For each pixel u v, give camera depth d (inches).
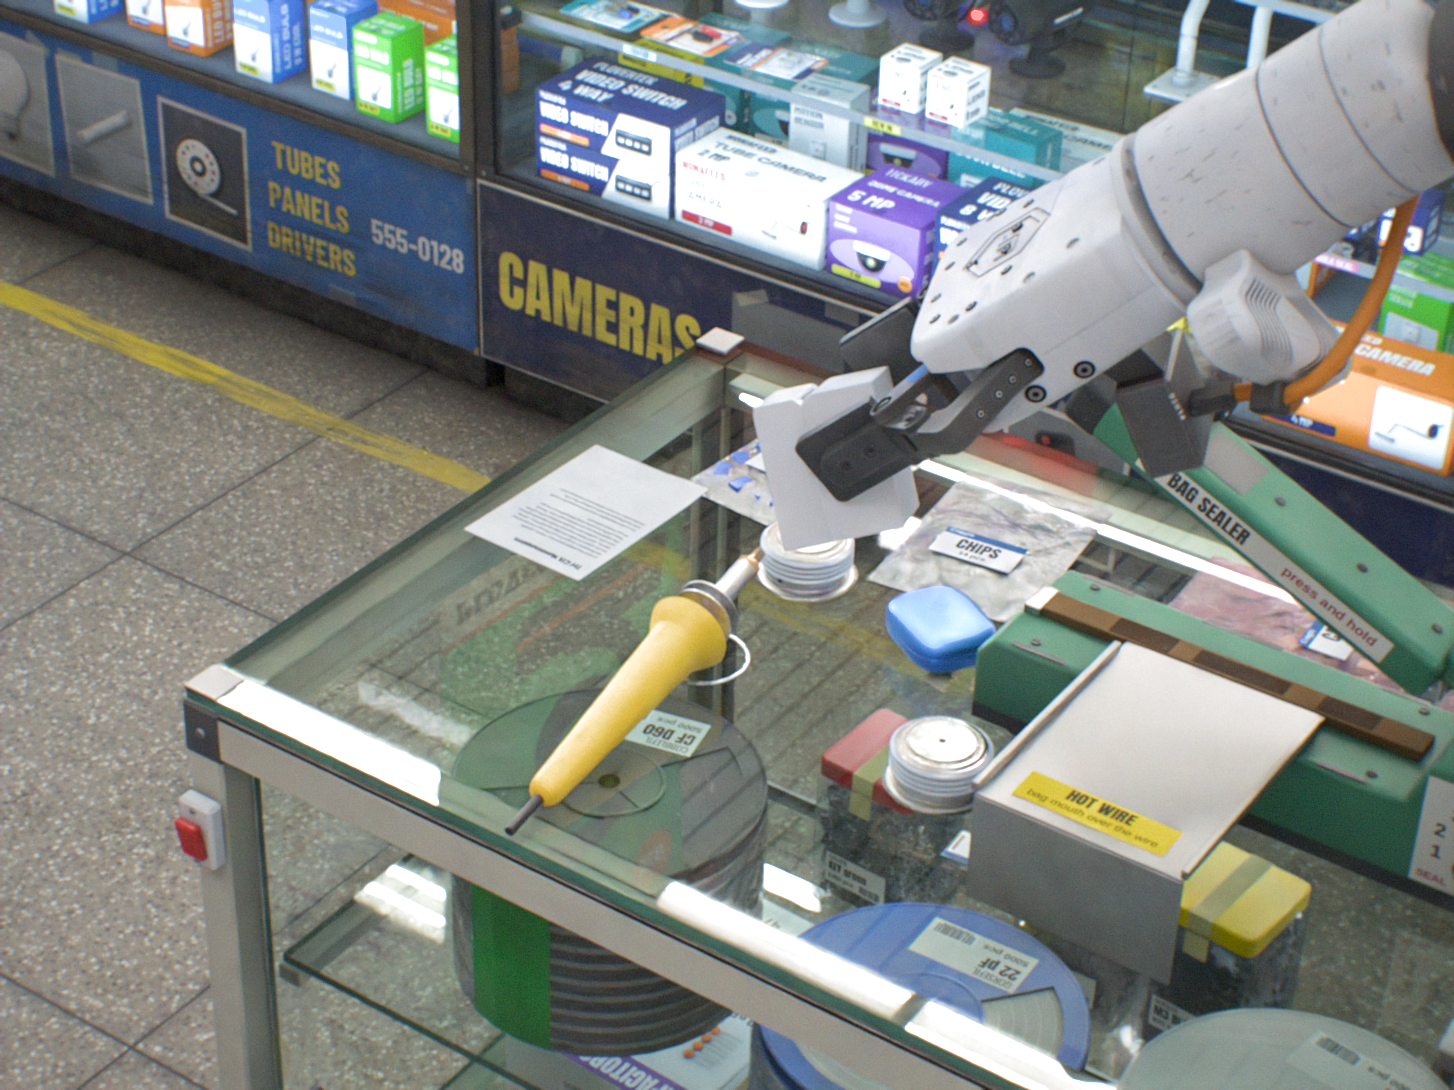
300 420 141.67
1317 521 53.59
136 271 154.75
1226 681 55.65
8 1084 101.78
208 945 62.77
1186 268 40.87
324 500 135.38
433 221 139.69
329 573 130.07
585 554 63.52
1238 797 52.53
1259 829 55.21
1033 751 53.58
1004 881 53.07
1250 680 55.65
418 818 56.23
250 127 144.44
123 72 148.27
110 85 149.34
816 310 127.78
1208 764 53.36
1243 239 39.79
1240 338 38.79
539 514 64.90
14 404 142.36
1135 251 40.23
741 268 129.38
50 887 110.96
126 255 156.32
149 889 110.98
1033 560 63.23
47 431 140.21
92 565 130.20
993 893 53.38
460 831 55.64
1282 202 39.39
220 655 124.40
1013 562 62.91
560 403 141.89
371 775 56.65
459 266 140.02
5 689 121.94
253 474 137.23
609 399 138.01
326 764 57.36
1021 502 65.76
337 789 57.39
